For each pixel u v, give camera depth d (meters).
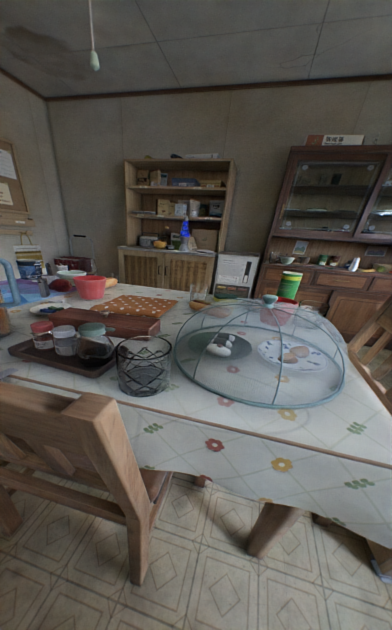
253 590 0.529
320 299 1.851
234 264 1.851
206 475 0.336
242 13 1.134
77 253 2.661
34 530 0.607
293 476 0.298
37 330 0.409
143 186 1.893
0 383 0.195
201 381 0.385
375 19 1.117
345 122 1.610
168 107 1.817
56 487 0.438
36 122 1.981
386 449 0.278
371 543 0.605
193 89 1.719
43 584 0.516
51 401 0.179
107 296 0.855
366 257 1.952
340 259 2.008
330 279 1.728
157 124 1.888
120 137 1.998
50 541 0.588
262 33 1.234
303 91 1.590
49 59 1.536
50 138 2.130
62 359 0.415
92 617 0.477
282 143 1.748
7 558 0.552
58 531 0.608
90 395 0.177
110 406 0.169
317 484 0.295
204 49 1.365
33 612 0.478
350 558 0.596
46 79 1.745
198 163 1.773
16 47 1.453
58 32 1.320
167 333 0.566
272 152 1.788
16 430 0.219
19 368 0.385
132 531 0.389
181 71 1.560
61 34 1.332
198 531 0.629
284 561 0.582
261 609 0.503
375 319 0.698
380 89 1.498
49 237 2.363
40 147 2.063
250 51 1.356
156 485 0.423
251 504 0.703
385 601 0.527
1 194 1.843
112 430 0.181
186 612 0.492
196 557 0.578
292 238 2.024
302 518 0.676
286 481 0.304
